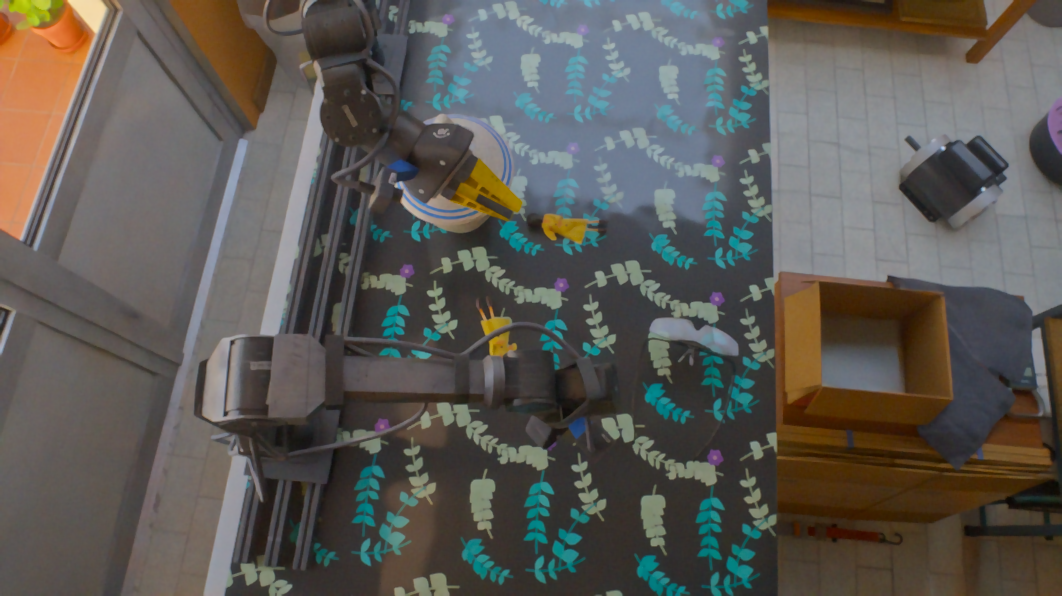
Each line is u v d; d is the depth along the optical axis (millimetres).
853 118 2317
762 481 1065
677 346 1133
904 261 2154
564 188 1222
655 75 1299
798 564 1869
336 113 662
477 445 1079
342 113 663
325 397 661
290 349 671
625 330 1140
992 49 2416
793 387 1419
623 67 1304
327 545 1030
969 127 2312
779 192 2226
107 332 1663
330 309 1147
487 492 1057
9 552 1413
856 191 2230
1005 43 2425
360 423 1088
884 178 2246
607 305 1154
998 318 1568
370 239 1188
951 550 1882
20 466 1426
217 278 2116
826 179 2243
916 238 2179
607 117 1269
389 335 1134
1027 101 2348
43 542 1515
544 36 1325
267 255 2142
